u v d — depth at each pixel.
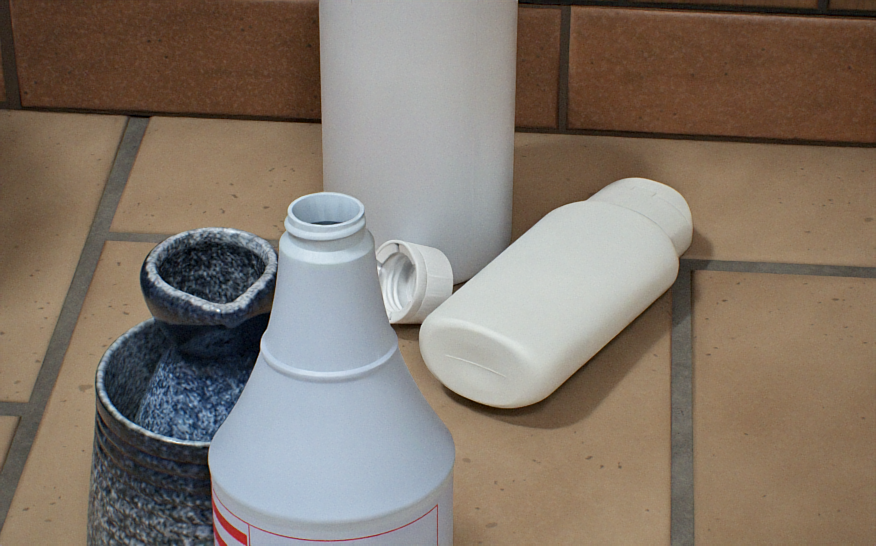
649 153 1.244
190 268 0.883
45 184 1.216
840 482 1.023
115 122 1.268
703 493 1.017
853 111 1.236
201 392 0.868
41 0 1.237
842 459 1.036
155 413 0.879
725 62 1.226
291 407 0.800
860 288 1.144
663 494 1.016
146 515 0.872
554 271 1.077
